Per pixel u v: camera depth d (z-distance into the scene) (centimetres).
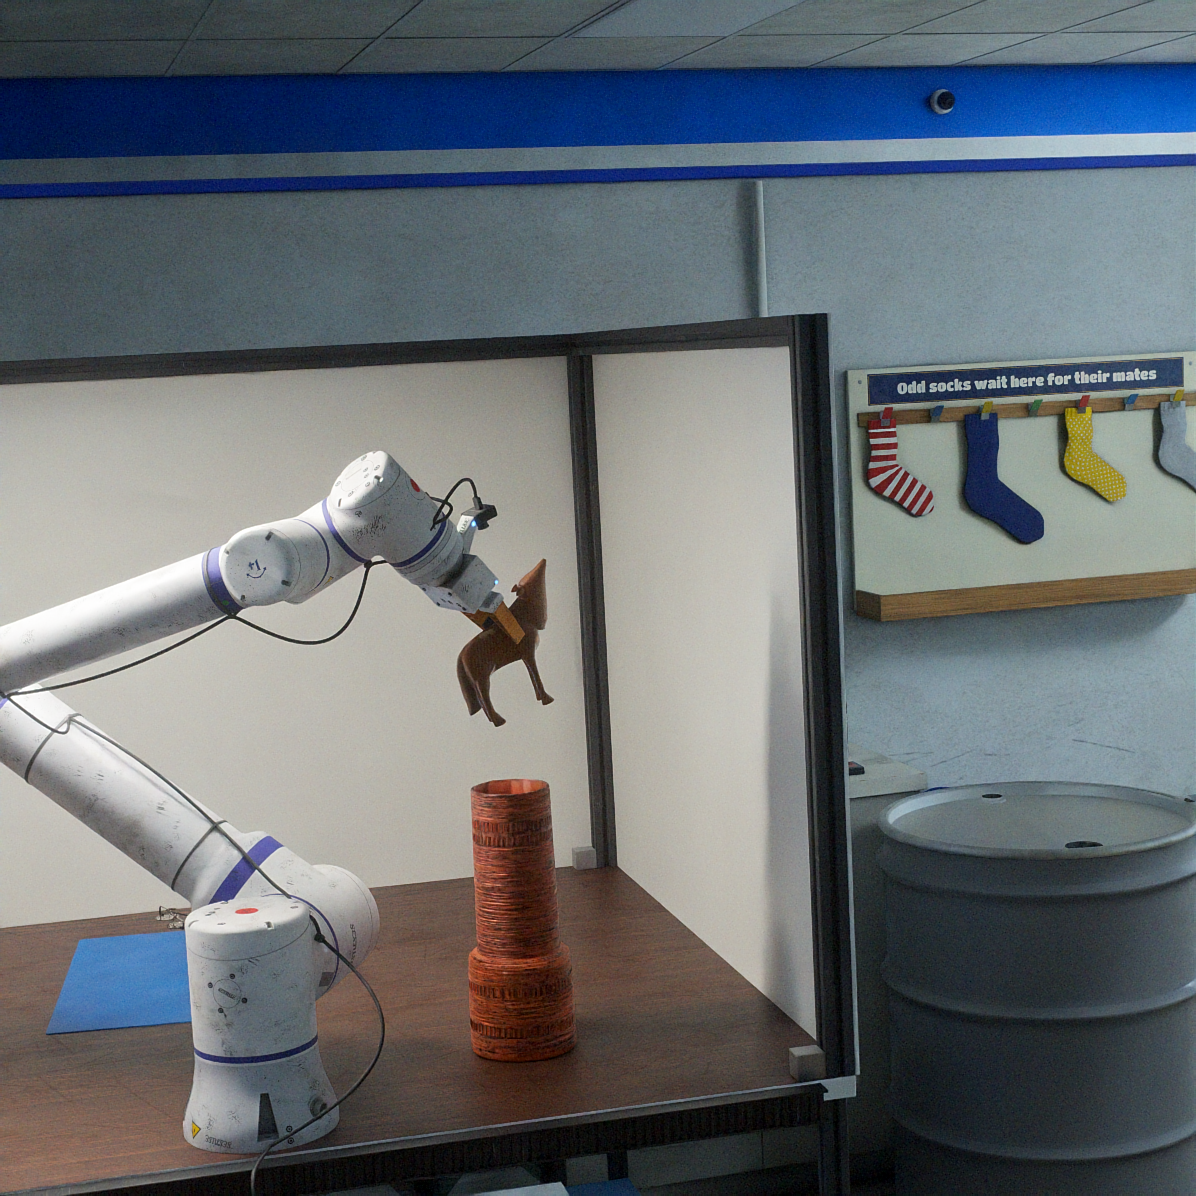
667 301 498.3
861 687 521.9
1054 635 535.5
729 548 321.1
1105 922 393.5
